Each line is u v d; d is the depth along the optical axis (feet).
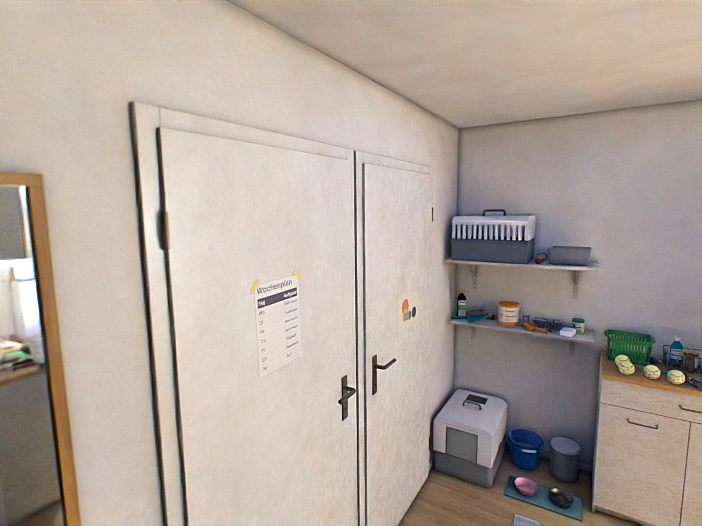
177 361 3.239
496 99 6.997
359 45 4.587
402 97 6.783
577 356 8.764
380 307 6.311
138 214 2.993
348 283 5.440
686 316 7.672
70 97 2.568
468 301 9.932
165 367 3.200
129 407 3.019
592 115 8.105
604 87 6.370
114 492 2.958
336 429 5.392
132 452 3.059
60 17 2.496
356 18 3.932
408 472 7.753
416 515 7.716
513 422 9.682
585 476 8.755
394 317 6.784
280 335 4.298
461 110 7.762
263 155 3.931
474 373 10.064
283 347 4.351
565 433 9.079
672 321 7.796
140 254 3.024
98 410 2.827
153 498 3.233
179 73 3.214
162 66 3.087
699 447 6.681
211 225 3.447
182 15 3.207
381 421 6.582
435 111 7.813
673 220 7.609
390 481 7.037
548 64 5.293
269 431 4.239
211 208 3.437
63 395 2.567
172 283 3.159
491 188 9.325
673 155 7.498
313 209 4.674
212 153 3.413
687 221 7.500
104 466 2.885
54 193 2.523
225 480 3.751
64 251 2.589
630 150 7.838
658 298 7.873
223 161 3.518
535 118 8.570
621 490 7.374
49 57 2.459
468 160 9.533
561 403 9.051
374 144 6.041
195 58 3.331
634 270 8.029
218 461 3.665
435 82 5.991
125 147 2.883
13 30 2.303
